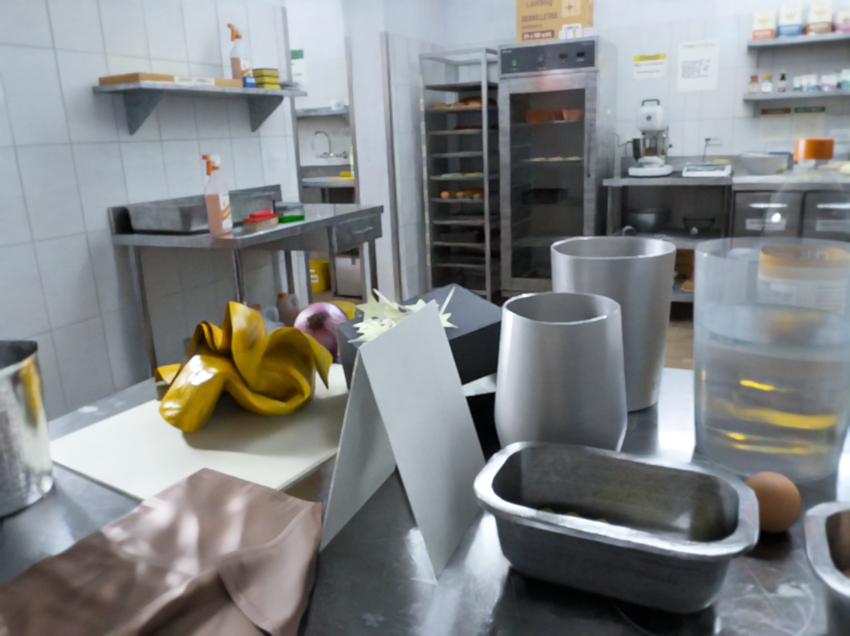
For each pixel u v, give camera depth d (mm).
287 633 388
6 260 2057
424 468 462
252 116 3007
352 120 4308
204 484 576
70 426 723
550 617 406
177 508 539
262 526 516
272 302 3270
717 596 390
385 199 4354
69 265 2257
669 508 456
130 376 2525
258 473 593
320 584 446
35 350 593
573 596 424
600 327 516
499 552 472
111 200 2388
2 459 532
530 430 537
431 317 522
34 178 2119
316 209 2917
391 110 4198
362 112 4263
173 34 2583
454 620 408
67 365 2279
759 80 4018
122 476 598
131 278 2495
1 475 534
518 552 426
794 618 394
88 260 2322
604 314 581
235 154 2953
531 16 4073
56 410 2253
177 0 2587
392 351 456
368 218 2856
